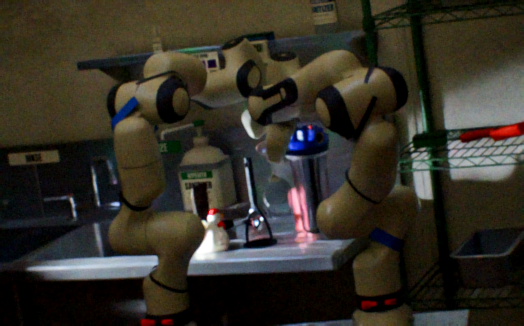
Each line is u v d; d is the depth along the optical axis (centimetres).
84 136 482.2
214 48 429.4
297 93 338.3
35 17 479.6
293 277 464.0
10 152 491.6
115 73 462.2
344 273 456.9
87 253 464.1
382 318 337.9
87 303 423.7
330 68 325.3
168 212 349.8
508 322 439.7
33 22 480.3
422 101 432.1
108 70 458.0
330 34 414.7
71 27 475.2
